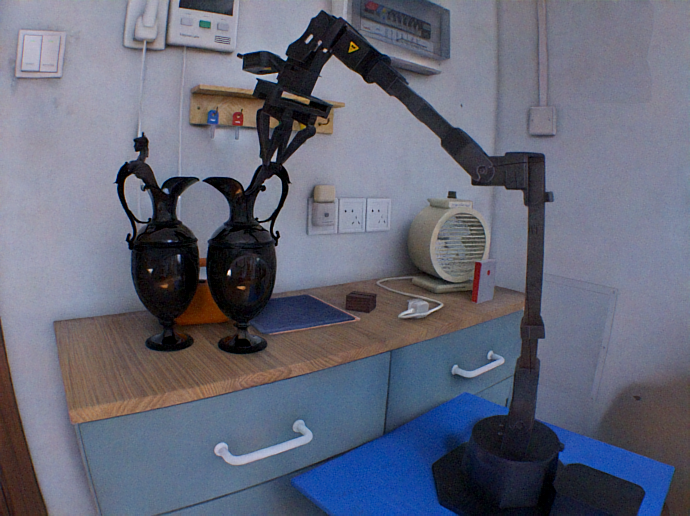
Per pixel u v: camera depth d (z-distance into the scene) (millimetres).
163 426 521
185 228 633
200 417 552
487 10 1312
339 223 1071
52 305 714
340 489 558
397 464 618
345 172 1068
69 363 556
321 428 683
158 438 519
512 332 998
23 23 592
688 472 942
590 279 1198
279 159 667
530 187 478
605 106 1102
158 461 522
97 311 769
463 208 1034
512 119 1364
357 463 620
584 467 500
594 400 1190
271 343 696
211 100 826
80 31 657
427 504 526
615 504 419
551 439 531
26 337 689
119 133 743
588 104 1144
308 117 642
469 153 479
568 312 1259
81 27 656
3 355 652
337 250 1092
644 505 472
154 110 775
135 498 506
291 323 771
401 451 652
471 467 535
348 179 1077
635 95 1022
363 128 1079
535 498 492
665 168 983
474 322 875
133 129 758
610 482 461
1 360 650
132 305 811
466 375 847
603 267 1162
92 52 680
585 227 1200
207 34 783
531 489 490
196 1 753
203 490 569
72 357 577
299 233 1018
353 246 1120
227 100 846
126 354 611
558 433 682
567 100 1197
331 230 1060
